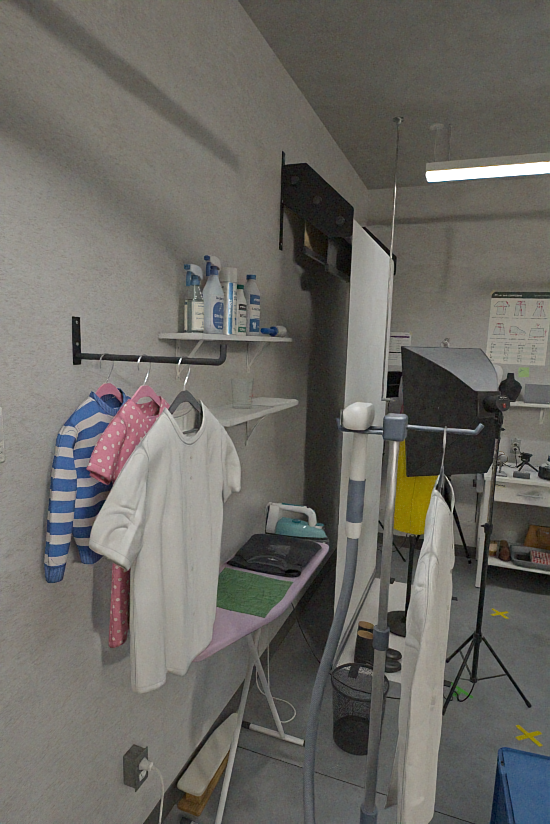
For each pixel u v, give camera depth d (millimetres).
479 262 4142
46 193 1194
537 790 1733
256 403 2193
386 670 2857
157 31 1527
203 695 2187
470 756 2285
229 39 1937
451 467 2830
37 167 1164
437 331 4324
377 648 1103
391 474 1051
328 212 2484
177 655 1240
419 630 835
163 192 1625
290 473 3039
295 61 2398
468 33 2138
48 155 1190
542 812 1650
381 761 2246
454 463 2801
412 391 2798
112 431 1147
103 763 1572
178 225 1720
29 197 1150
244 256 2215
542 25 2065
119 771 1654
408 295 4371
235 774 2157
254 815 1970
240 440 2332
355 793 2080
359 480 1072
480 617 2623
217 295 1775
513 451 4180
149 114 1526
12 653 1209
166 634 1232
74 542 1377
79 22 1242
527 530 4265
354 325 2693
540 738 2400
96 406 1247
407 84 2579
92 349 1382
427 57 2329
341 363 3986
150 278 1599
